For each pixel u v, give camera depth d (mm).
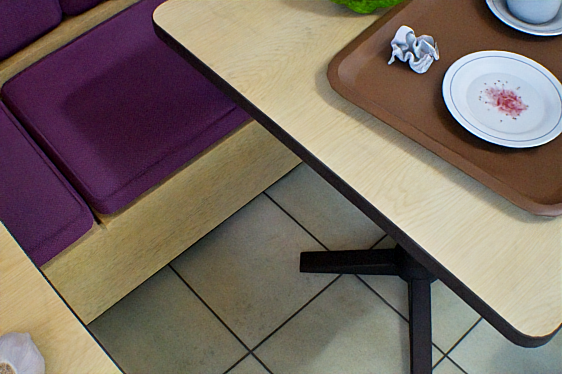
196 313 1466
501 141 749
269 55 874
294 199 1634
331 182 773
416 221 715
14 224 1078
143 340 1431
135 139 1176
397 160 764
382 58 857
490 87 813
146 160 1155
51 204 1105
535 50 860
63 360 635
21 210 1094
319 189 1648
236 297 1485
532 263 678
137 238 1297
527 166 747
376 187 743
